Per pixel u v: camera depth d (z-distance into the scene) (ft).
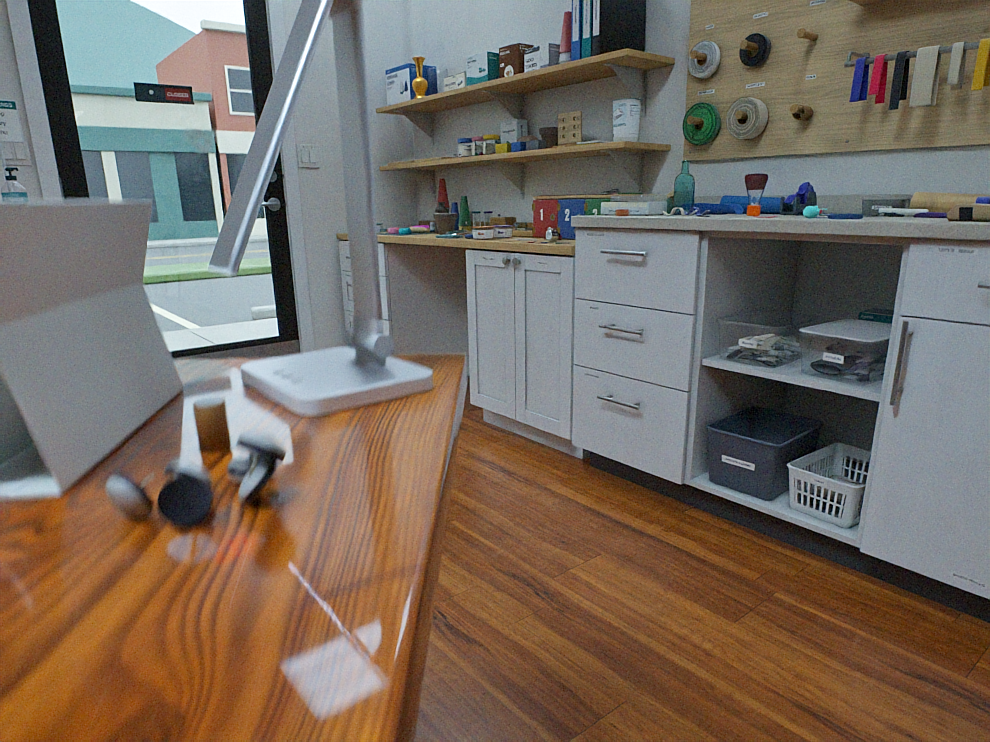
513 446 8.657
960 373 4.459
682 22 7.577
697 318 6.138
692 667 4.485
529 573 5.688
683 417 6.410
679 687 4.301
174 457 1.666
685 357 6.251
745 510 6.367
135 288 2.090
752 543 6.097
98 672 0.889
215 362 2.685
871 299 6.496
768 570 5.644
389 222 12.412
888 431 4.916
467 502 7.064
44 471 1.564
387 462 1.615
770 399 7.279
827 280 6.803
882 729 3.895
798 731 3.905
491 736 3.933
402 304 10.956
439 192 11.397
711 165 7.671
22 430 1.618
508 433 9.145
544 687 4.332
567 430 7.945
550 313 7.800
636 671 4.461
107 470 1.588
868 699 4.139
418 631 1.014
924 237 4.414
